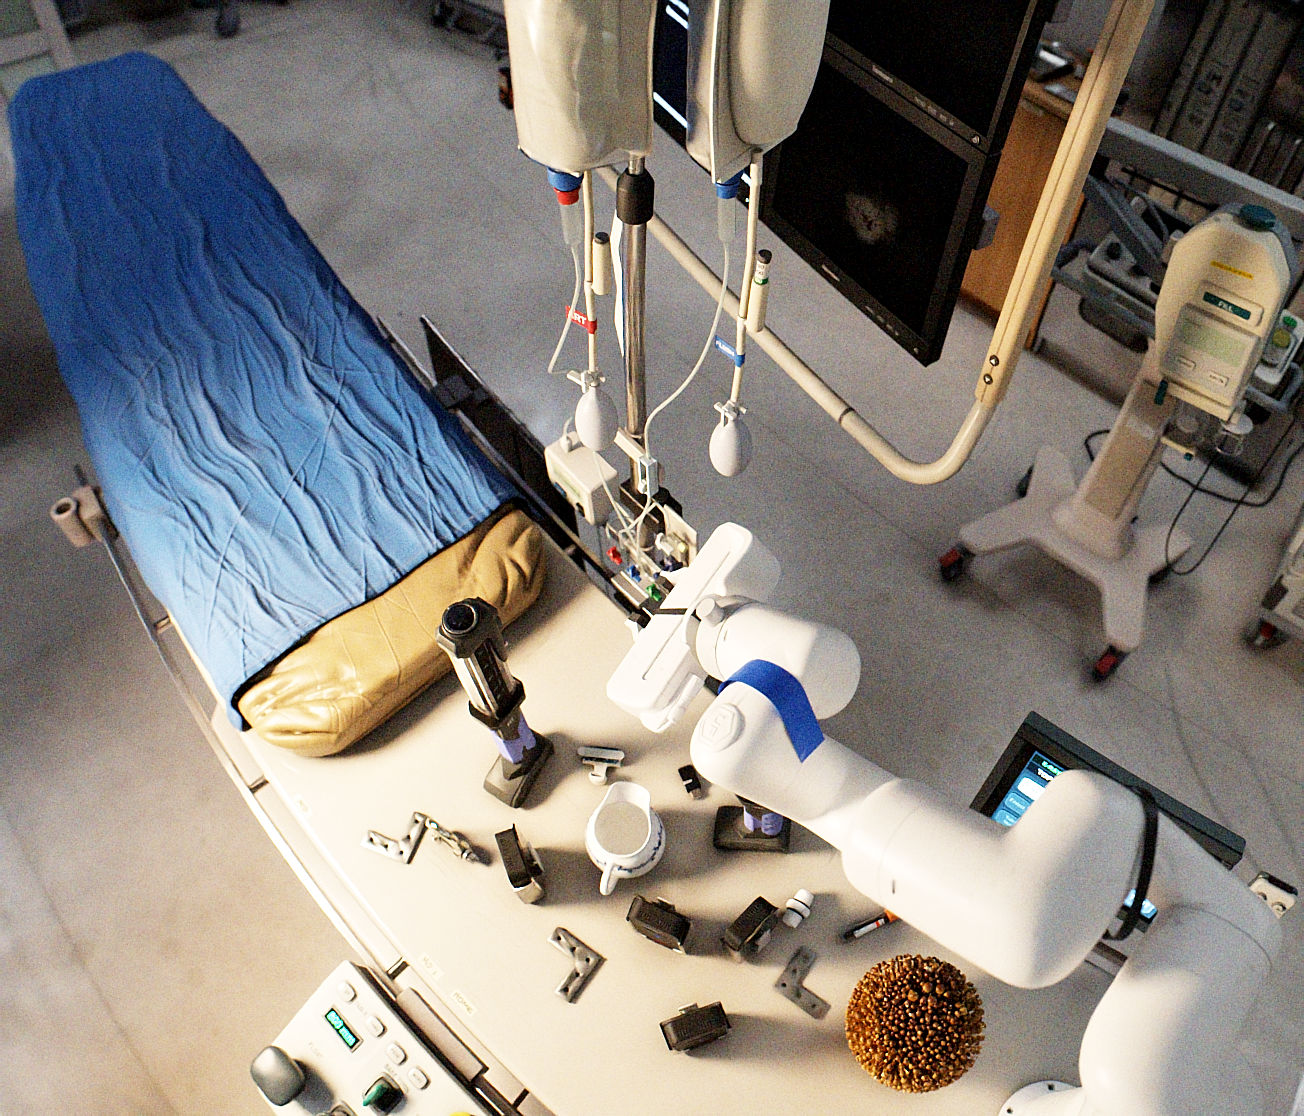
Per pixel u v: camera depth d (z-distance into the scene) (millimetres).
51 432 1161
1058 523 2223
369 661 700
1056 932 389
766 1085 619
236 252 974
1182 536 2366
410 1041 487
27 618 905
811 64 621
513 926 628
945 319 1228
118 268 827
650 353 2325
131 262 848
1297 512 2886
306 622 682
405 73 2820
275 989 786
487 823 695
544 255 2430
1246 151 2399
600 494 1034
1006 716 1898
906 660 1916
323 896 553
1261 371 1729
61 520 619
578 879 701
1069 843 431
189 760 950
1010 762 875
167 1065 617
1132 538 2279
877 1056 618
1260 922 446
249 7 2677
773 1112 599
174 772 919
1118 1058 362
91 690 909
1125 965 433
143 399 729
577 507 1039
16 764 746
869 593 2024
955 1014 669
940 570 2117
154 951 712
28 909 630
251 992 761
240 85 2312
